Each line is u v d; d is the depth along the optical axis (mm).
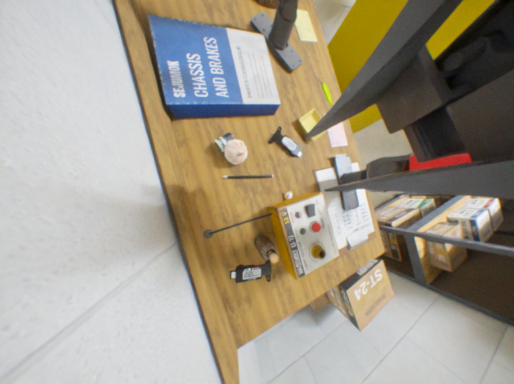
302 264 261
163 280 144
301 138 360
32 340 52
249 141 313
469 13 446
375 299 668
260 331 285
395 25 64
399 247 1020
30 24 82
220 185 284
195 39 251
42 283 59
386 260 1131
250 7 344
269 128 332
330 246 285
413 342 610
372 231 411
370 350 627
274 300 300
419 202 1317
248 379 385
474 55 60
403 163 249
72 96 98
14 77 68
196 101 242
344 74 810
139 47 198
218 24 312
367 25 665
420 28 57
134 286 106
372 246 412
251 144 313
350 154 414
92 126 108
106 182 108
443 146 92
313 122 371
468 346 550
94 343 71
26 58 75
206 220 270
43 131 75
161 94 249
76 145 91
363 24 681
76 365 62
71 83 100
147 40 252
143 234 134
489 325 591
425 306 736
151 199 166
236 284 278
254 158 313
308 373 609
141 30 231
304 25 397
